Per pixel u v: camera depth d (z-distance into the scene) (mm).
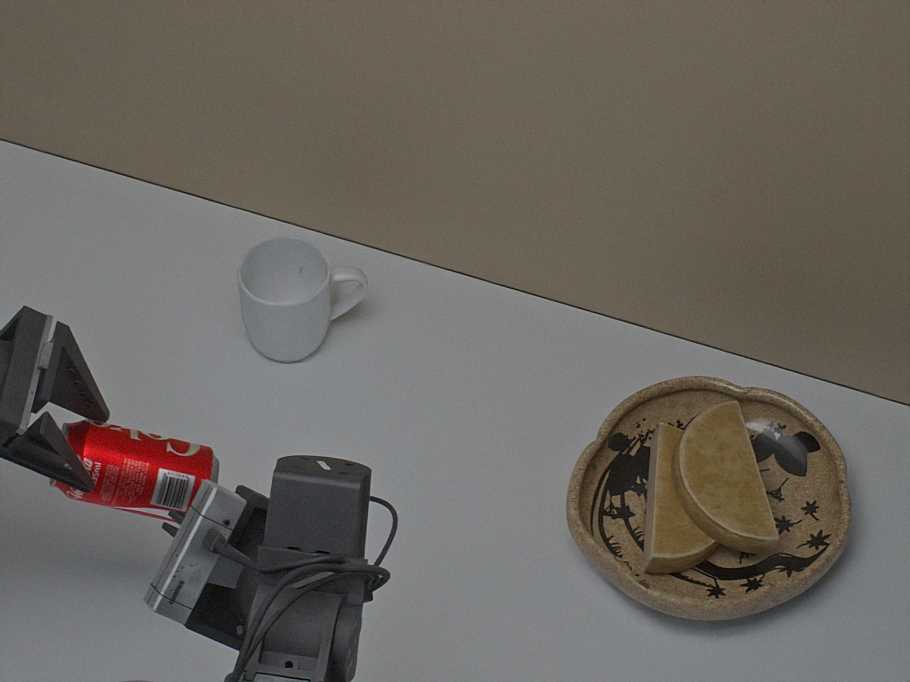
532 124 1729
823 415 1821
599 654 1666
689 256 1785
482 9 1648
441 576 1709
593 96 1678
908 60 1530
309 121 1826
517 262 1873
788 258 1742
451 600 1695
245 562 1253
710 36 1584
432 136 1784
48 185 1971
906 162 1610
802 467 1760
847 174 1643
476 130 1759
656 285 1829
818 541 1712
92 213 1949
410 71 1732
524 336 1869
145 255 1918
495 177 1796
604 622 1685
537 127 1730
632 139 1700
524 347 1861
